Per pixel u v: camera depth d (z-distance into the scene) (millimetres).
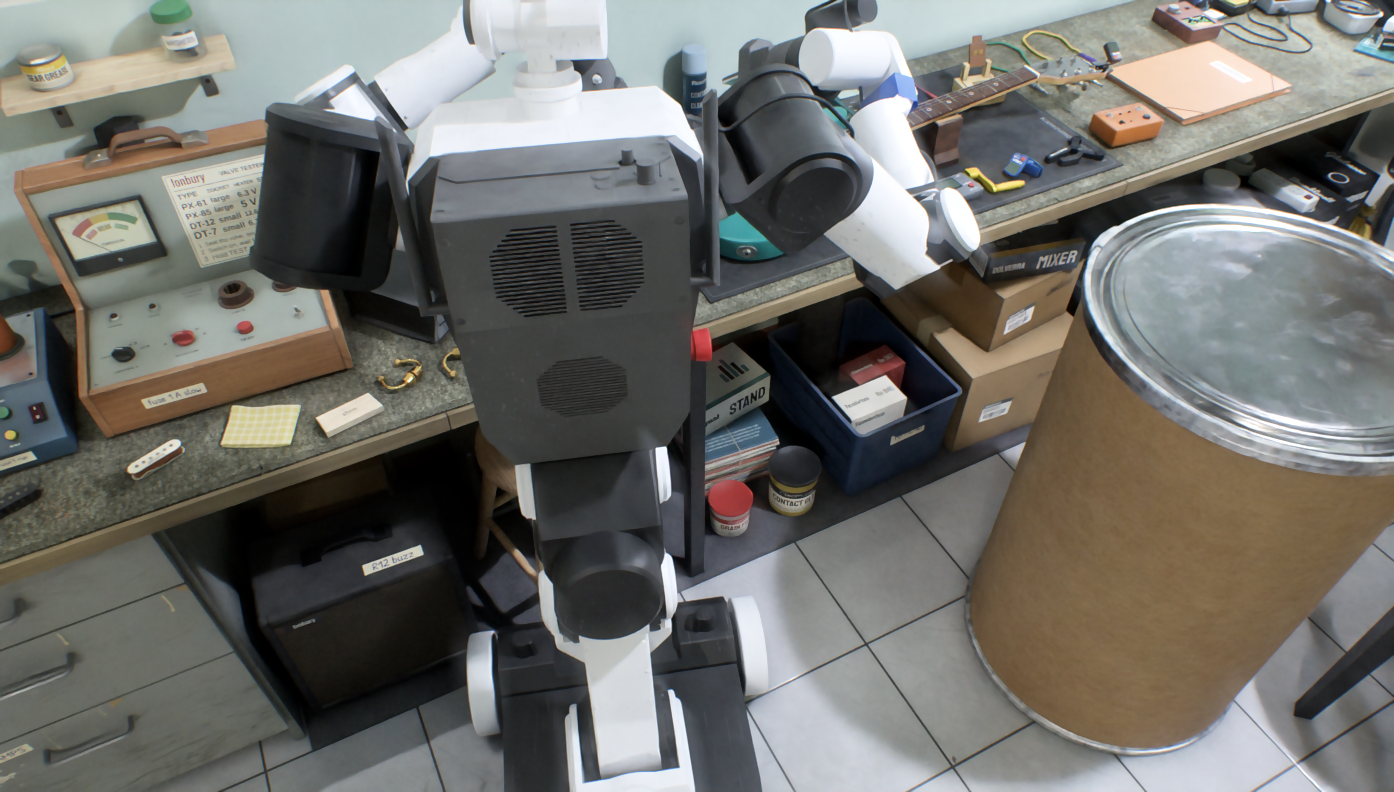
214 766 1878
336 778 1861
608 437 913
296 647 1770
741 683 1908
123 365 1378
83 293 1446
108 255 1424
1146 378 1329
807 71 1164
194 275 1498
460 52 1111
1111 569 1564
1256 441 1250
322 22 1562
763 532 2258
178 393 1389
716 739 1735
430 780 1858
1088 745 1892
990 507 2314
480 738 1917
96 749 1570
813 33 1144
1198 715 1794
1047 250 2169
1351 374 1336
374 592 1760
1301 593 1483
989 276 2181
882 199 961
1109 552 1547
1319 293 1457
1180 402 1297
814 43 1146
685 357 839
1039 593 1748
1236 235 1558
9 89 1385
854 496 2331
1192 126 1993
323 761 1885
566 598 948
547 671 1793
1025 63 2184
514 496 2103
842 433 2202
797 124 855
